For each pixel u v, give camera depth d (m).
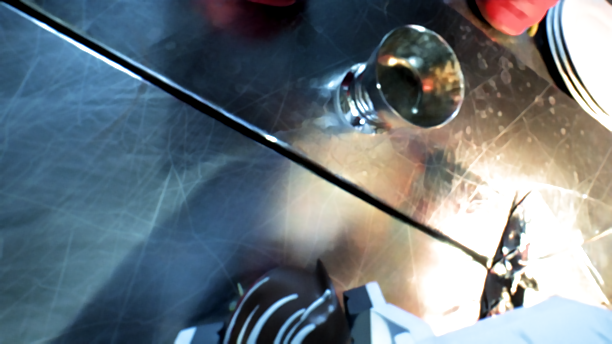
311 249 0.151
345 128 0.182
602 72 0.382
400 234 0.174
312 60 0.189
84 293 0.112
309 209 0.157
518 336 0.085
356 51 0.207
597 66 0.382
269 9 0.189
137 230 0.125
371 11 0.226
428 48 0.171
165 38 0.156
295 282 0.111
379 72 0.169
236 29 0.174
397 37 0.163
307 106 0.177
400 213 0.181
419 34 0.164
